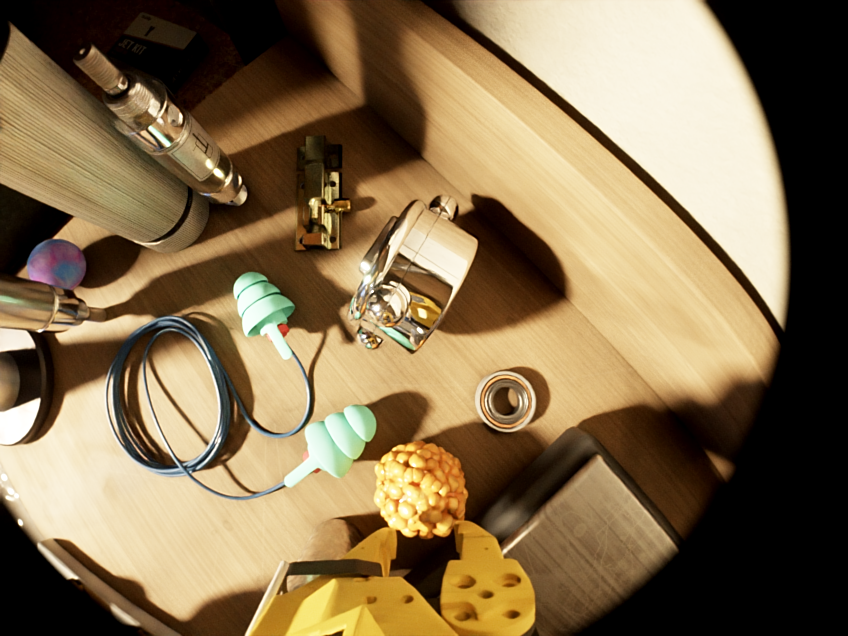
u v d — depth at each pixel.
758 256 0.111
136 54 0.354
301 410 0.208
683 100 0.103
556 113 0.135
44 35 0.424
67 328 0.197
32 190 0.137
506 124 0.143
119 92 0.132
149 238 0.209
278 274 0.227
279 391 0.212
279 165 0.244
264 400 0.211
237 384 0.215
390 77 0.192
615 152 0.142
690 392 0.156
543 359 0.200
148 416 0.216
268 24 0.298
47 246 0.214
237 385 0.215
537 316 0.205
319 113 0.249
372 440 0.200
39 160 0.126
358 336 0.195
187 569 0.194
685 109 0.104
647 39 0.099
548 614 0.136
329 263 0.225
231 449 0.207
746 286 0.124
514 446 0.192
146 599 0.191
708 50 0.084
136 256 0.241
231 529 0.197
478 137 0.166
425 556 0.184
